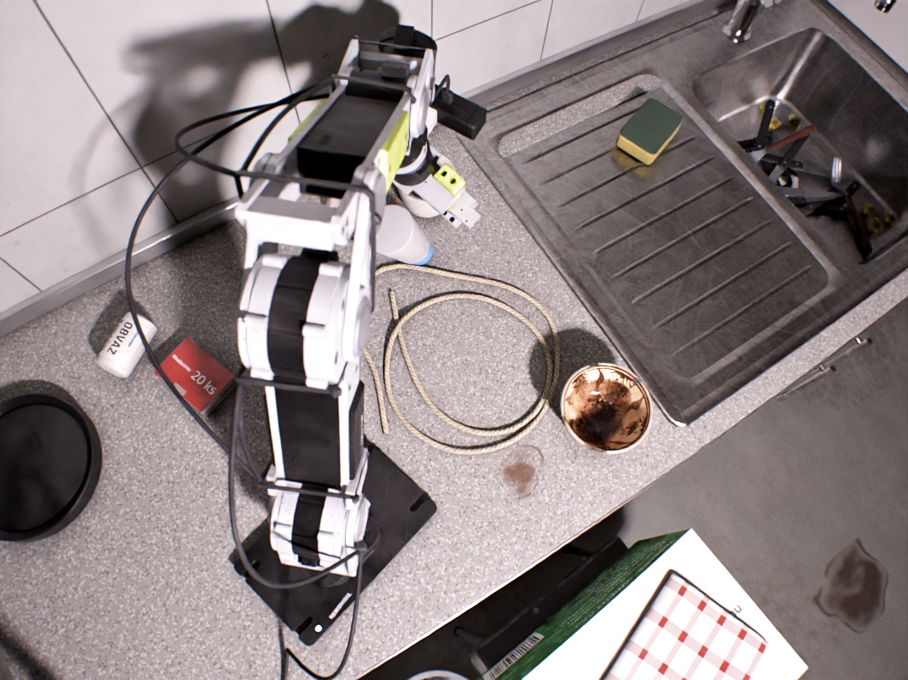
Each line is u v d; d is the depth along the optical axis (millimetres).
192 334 782
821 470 1613
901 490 1599
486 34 828
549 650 781
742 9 970
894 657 1436
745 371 791
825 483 1600
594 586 953
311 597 662
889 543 1544
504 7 801
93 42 539
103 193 695
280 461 510
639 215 882
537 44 906
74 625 646
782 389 787
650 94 970
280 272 389
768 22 1045
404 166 652
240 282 812
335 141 431
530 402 767
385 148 427
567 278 829
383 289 816
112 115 617
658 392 774
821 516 1566
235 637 652
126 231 767
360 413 495
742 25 992
